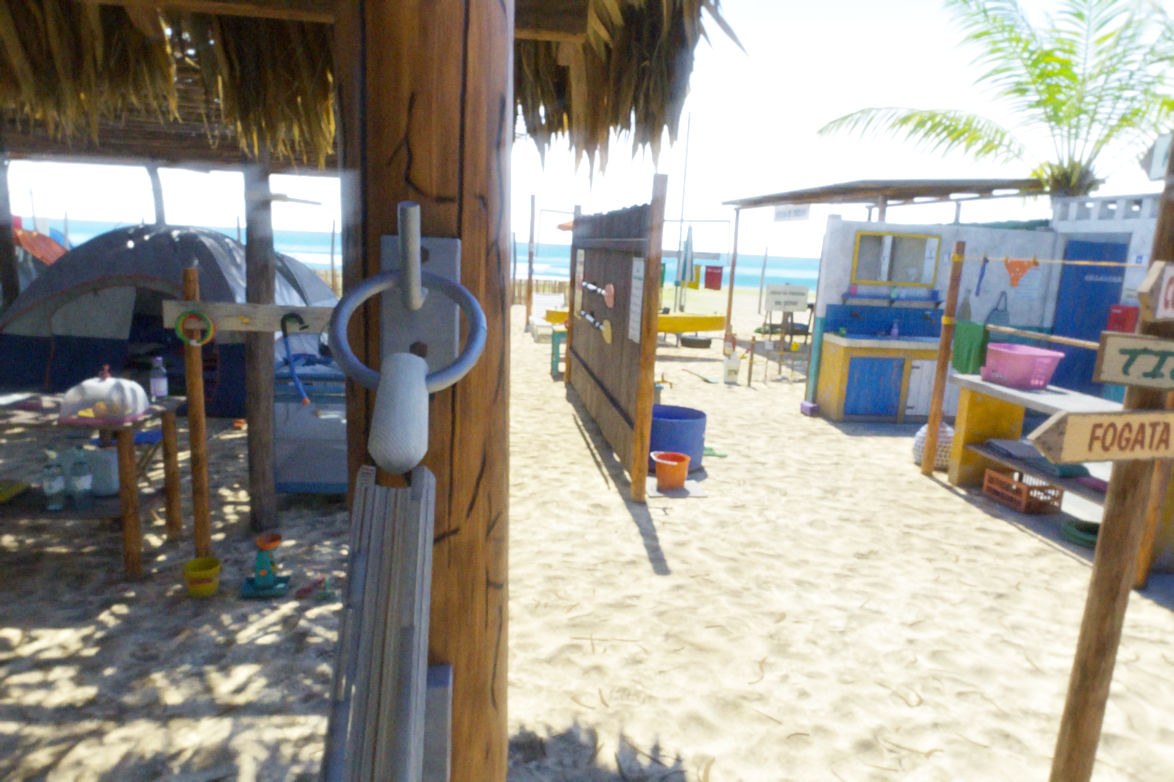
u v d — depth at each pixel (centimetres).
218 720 251.7
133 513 340.6
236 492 466.9
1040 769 248.2
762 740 256.6
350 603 29.2
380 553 32.5
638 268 510.0
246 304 331.0
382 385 34.5
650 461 556.4
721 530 448.3
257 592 334.8
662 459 527.6
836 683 293.5
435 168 44.0
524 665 292.9
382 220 44.7
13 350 642.4
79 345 645.5
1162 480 381.5
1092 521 474.5
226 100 290.1
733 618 341.0
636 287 515.4
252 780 225.2
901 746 256.2
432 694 48.3
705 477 552.2
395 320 43.5
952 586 386.4
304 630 310.5
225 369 656.4
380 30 42.5
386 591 31.9
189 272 327.5
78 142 909.8
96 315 652.9
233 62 276.1
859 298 785.3
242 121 286.6
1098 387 826.4
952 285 556.3
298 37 273.8
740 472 568.6
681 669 297.0
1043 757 254.6
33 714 248.6
